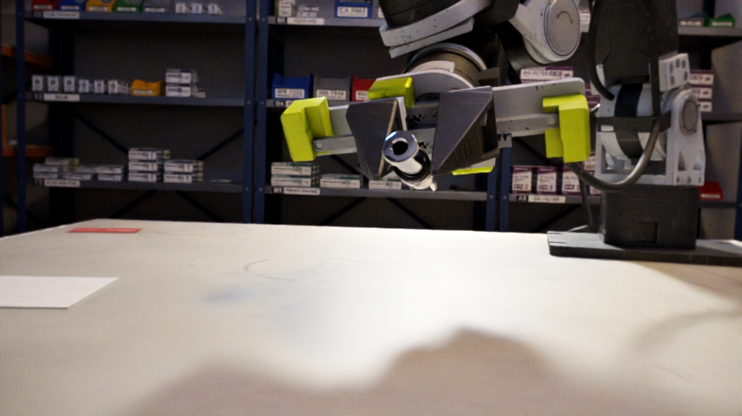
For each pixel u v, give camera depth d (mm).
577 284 439
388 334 298
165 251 529
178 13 2626
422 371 247
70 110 3053
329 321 318
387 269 475
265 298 365
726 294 420
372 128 307
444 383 234
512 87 342
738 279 480
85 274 420
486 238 692
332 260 509
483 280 443
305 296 374
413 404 213
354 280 428
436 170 273
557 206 3030
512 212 3038
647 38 549
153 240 593
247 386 225
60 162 2788
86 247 537
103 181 2674
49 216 3110
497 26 451
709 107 2587
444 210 3048
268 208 3040
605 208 599
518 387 232
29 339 272
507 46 450
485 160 305
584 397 224
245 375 236
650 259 556
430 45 412
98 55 3045
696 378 249
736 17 2941
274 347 272
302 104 361
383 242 631
